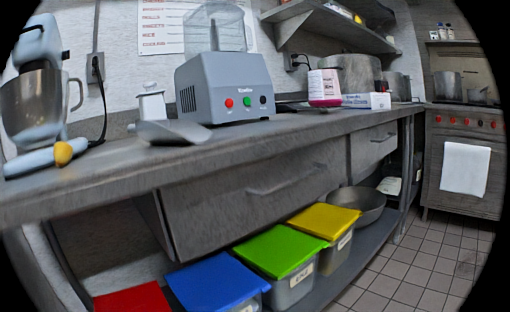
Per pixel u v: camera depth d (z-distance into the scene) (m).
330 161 0.532
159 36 0.813
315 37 1.393
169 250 0.328
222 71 0.565
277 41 1.167
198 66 0.556
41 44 0.275
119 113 0.737
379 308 0.801
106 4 0.643
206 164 0.321
